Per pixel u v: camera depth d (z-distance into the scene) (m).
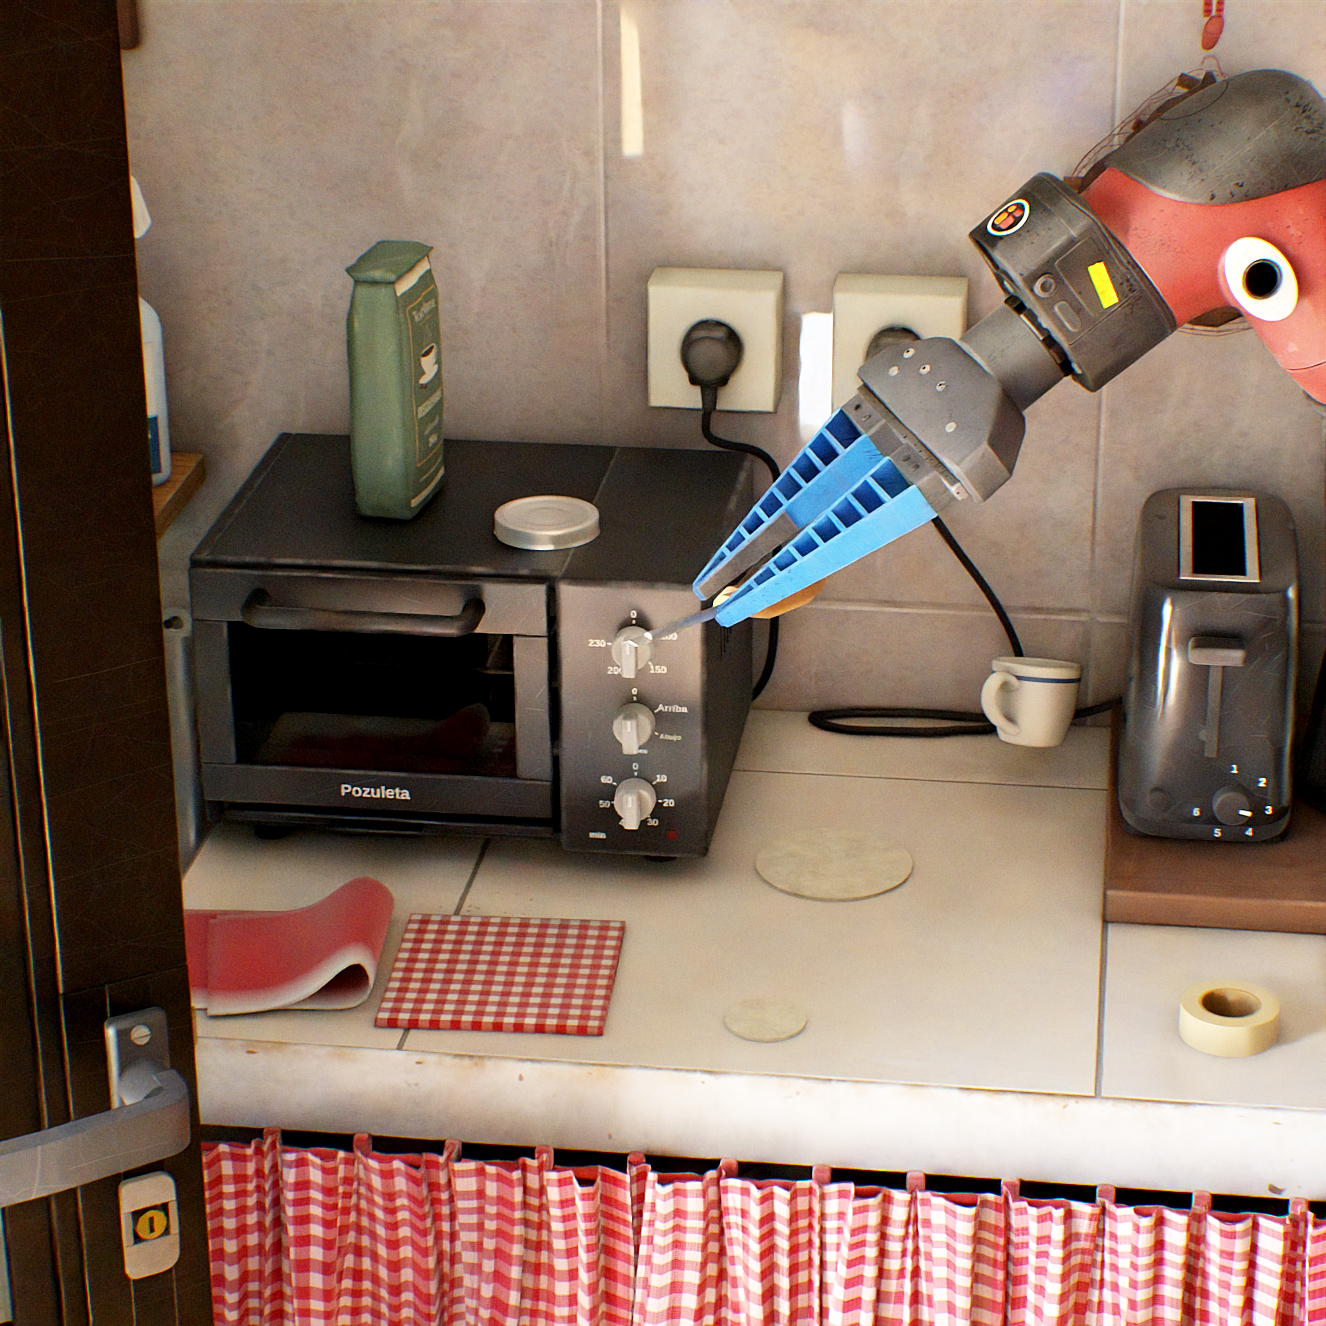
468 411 2.231
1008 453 1.625
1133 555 2.091
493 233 2.179
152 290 2.229
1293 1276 1.797
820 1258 1.836
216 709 2.039
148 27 2.157
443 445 2.104
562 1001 1.900
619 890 2.036
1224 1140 1.804
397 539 2.034
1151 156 1.628
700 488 2.112
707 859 2.074
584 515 2.038
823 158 2.128
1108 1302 1.821
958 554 2.193
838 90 2.109
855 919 1.999
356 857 2.080
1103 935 1.980
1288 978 1.928
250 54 2.154
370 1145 1.864
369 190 2.179
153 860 1.580
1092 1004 1.901
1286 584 1.989
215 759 2.052
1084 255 1.616
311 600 2.000
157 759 1.562
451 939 1.970
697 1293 1.843
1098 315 1.626
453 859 2.077
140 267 2.224
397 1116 1.873
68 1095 1.606
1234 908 1.975
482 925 1.986
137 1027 1.594
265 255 2.208
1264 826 2.025
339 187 2.182
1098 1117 1.810
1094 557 2.209
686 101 2.126
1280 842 2.041
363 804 2.050
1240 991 1.875
